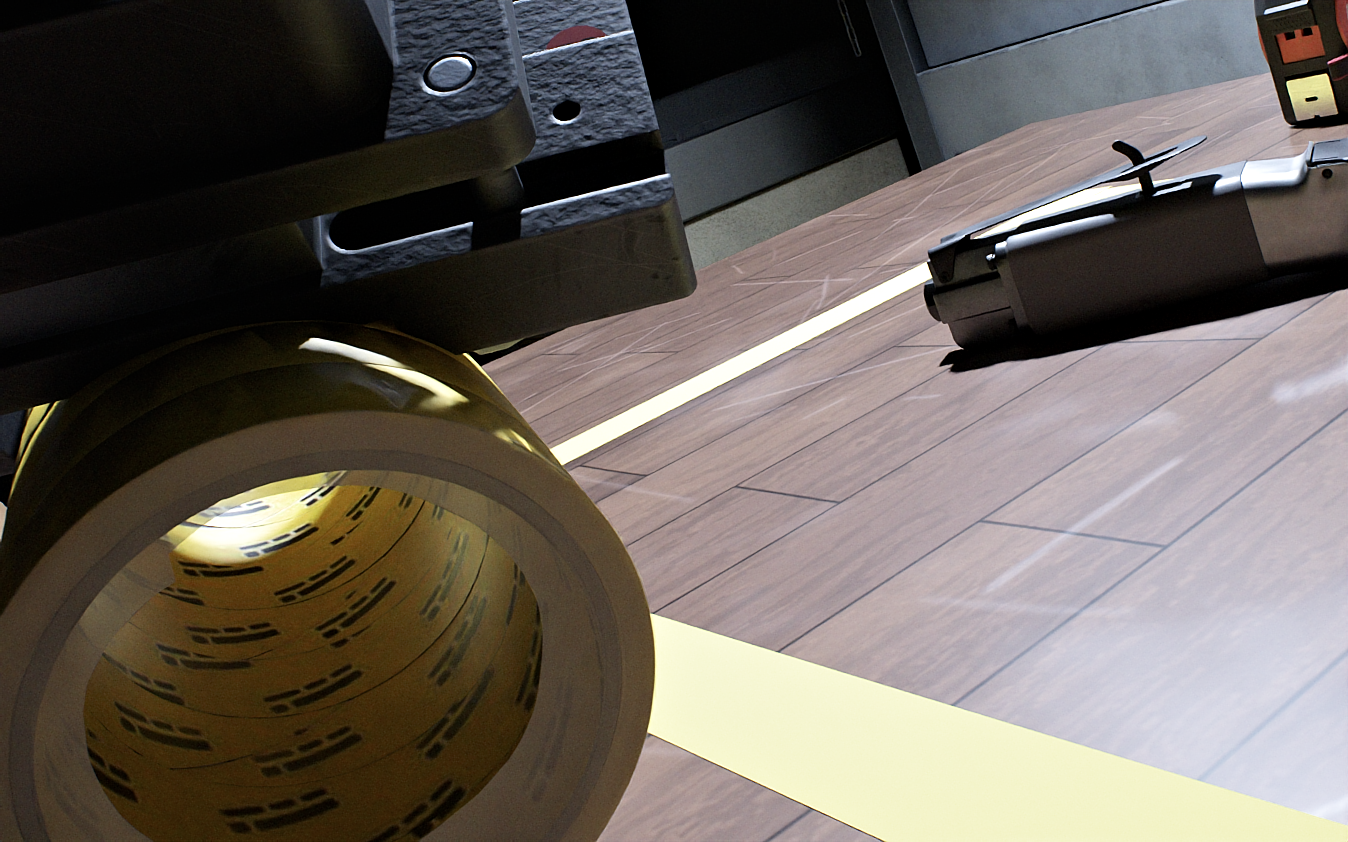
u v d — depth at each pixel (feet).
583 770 0.421
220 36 0.369
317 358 0.408
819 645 1.036
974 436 1.391
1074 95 6.552
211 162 0.400
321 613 0.608
